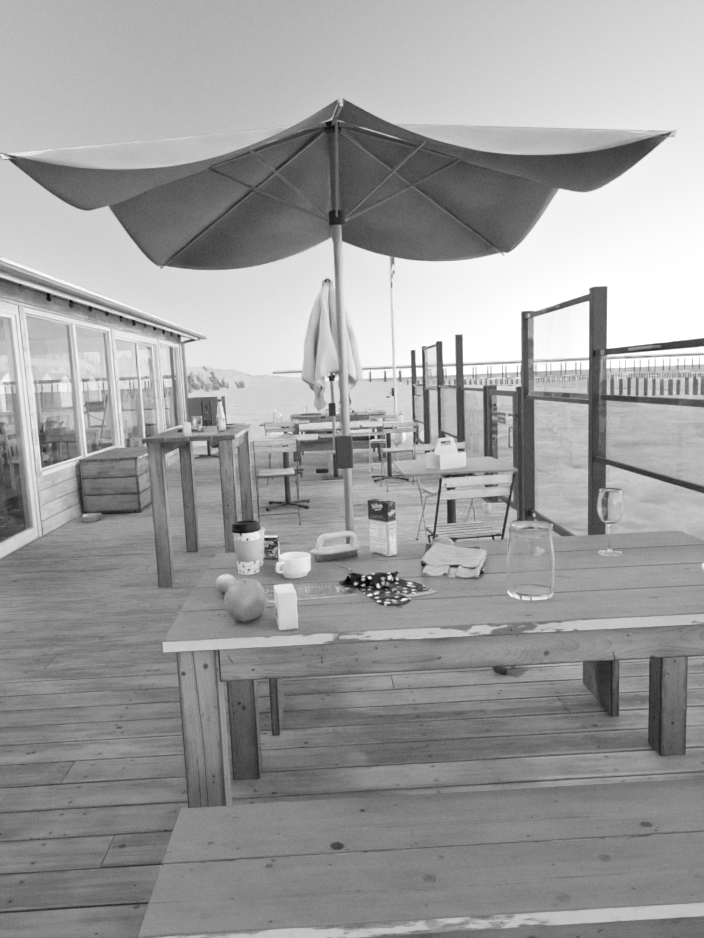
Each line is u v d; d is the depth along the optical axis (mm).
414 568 2067
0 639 3797
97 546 5945
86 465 7333
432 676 3093
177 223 3987
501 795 1455
